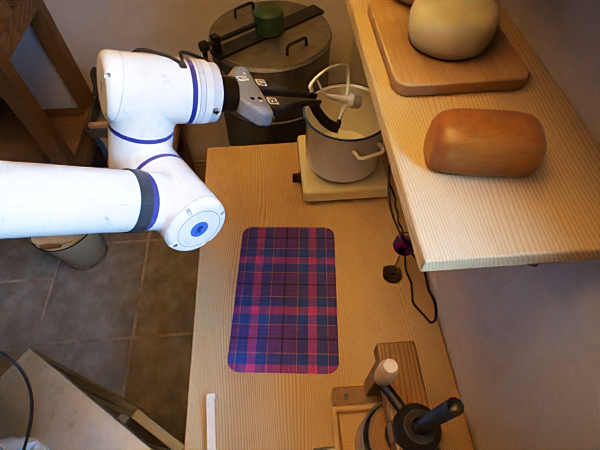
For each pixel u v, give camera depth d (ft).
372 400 2.614
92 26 5.436
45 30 5.214
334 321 3.120
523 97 1.583
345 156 3.305
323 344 3.019
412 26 1.622
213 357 2.987
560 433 1.777
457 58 1.600
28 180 1.386
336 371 2.913
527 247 1.195
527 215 1.261
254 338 3.056
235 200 3.827
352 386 2.668
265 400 2.811
